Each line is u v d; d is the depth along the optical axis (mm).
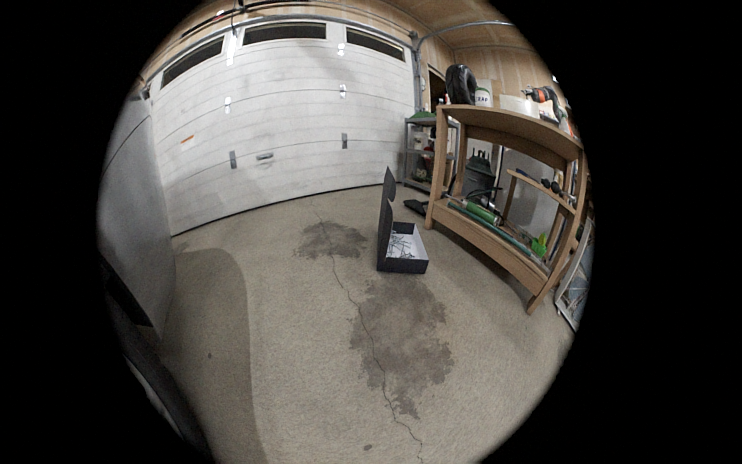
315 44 833
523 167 433
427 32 949
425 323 407
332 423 179
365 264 687
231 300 483
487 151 1539
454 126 1158
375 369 308
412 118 1363
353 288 572
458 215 659
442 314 419
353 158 1607
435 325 391
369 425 171
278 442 103
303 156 1385
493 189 564
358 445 121
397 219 1058
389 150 1737
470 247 715
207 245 833
